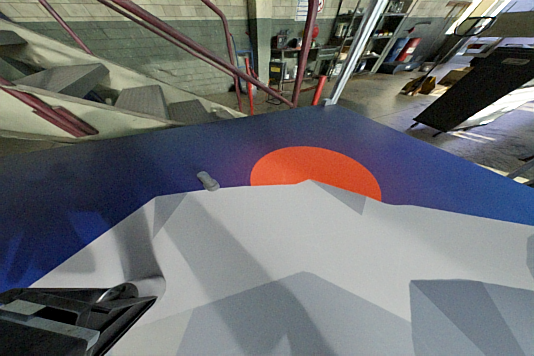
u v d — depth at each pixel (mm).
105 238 228
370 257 200
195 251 211
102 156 384
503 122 2052
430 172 313
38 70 2084
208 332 154
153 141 431
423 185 288
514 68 1184
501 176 300
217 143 415
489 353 140
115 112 576
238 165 345
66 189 304
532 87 1251
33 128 520
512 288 173
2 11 1641
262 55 2803
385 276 185
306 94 3144
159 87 1199
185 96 1432
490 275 183
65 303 91
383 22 3475
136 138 446
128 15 921
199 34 2419
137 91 1129
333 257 201
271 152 378
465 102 1472
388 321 156
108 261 205
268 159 358
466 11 4156
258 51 2719
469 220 235
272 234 226
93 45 2088
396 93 3048
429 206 254
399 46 3893
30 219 255
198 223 242
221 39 2581
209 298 174
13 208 273
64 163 366
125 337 153
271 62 2257
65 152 401
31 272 197
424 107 2494
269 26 2470
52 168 353
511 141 1720
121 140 440
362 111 2438
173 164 353
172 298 174
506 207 249
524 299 166
